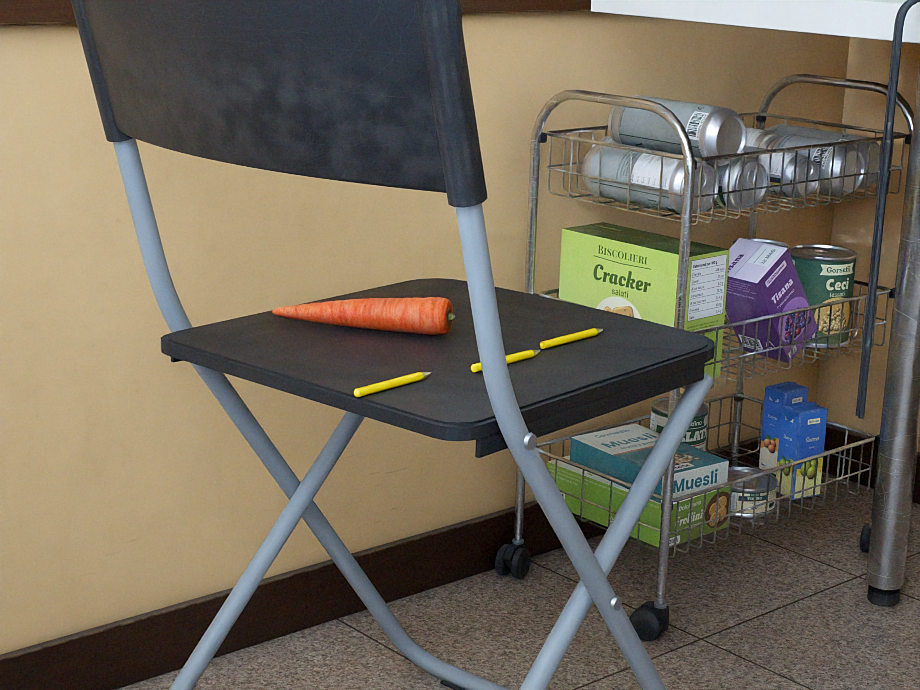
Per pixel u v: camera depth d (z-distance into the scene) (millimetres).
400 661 1868
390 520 2009
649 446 2041
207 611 1838
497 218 2017
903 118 2355
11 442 1645
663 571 1919
